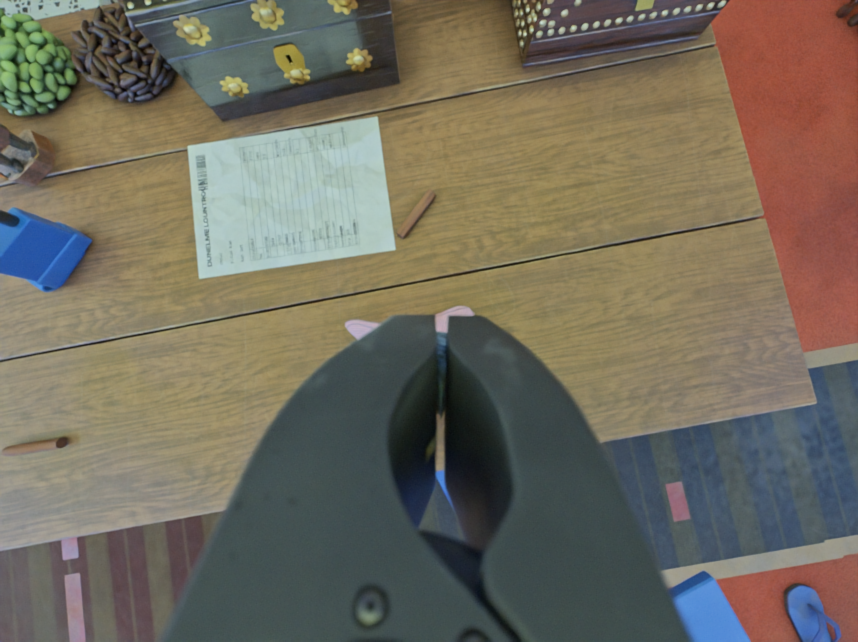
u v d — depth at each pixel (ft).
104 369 0.966
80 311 0.982
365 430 0.204
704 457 3.230
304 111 1.010
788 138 3.456
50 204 1.011
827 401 3.237
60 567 3.332
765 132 3.468
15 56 0.936
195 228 0.990
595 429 0.911
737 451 3.225
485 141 0.985
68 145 1.024
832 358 3.265
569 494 0.169
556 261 0.951
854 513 3.150
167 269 0.984
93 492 0.939
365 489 0.173
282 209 0.987
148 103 1.028
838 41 3.522
